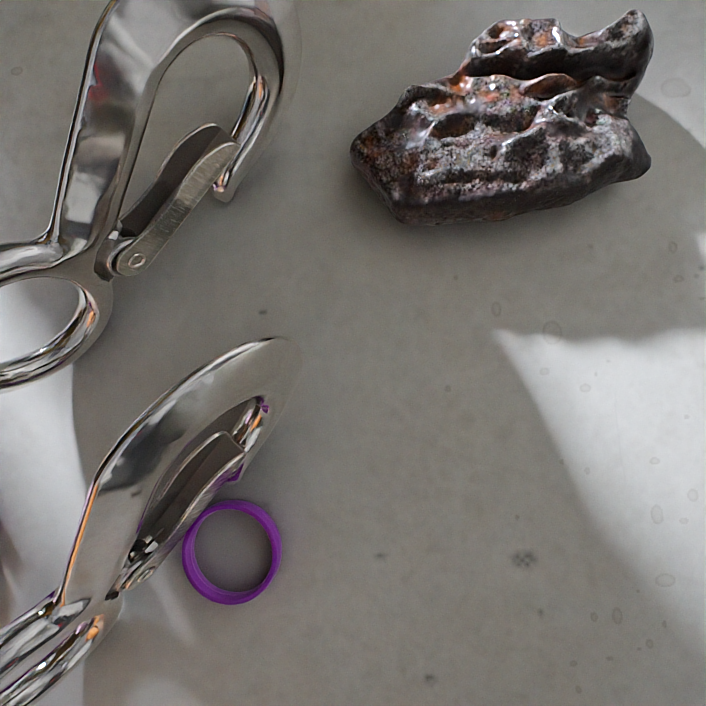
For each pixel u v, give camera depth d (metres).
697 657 0.126
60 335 0.137
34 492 0.144
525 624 0.130
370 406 0.136
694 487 0.128
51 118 0.149
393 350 0.136
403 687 0.132
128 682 0.139
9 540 0.144
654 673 0.127
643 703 0.127
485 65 0.121
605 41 0.116
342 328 0.138
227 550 0.138
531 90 0.118
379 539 0.135
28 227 0.148
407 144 0.124
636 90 0.123
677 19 0.133
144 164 0.146
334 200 0.140
